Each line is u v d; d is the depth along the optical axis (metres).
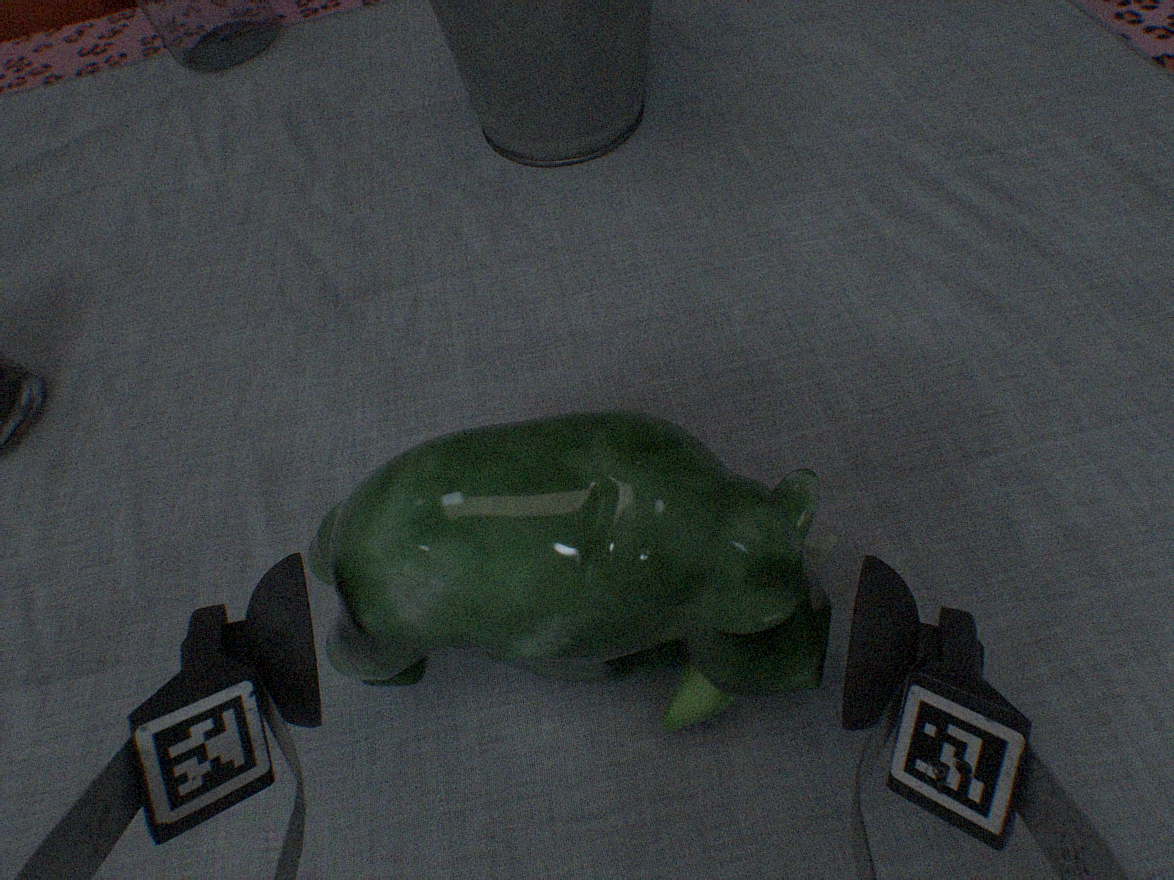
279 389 0.255
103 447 0.250
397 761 0.178
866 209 0.272
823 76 0.325
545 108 0.278
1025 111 0.294
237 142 0.355
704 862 0.158
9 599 0.219
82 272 0.310
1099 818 0.153
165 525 0.228
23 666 0.205
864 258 0.257
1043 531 0.192
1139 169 0.267
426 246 0.290
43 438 0.256
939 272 0.249
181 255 0.307
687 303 0.255
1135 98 0.291
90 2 0.770
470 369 0.249
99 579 0.219
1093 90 0.297
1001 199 0.266
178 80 0.402
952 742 0.103
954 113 0.299
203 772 0.103
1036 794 0.094
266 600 0.129
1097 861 0.079
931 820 0.157
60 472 0.246
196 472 0.238
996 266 0.247
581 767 0.172
